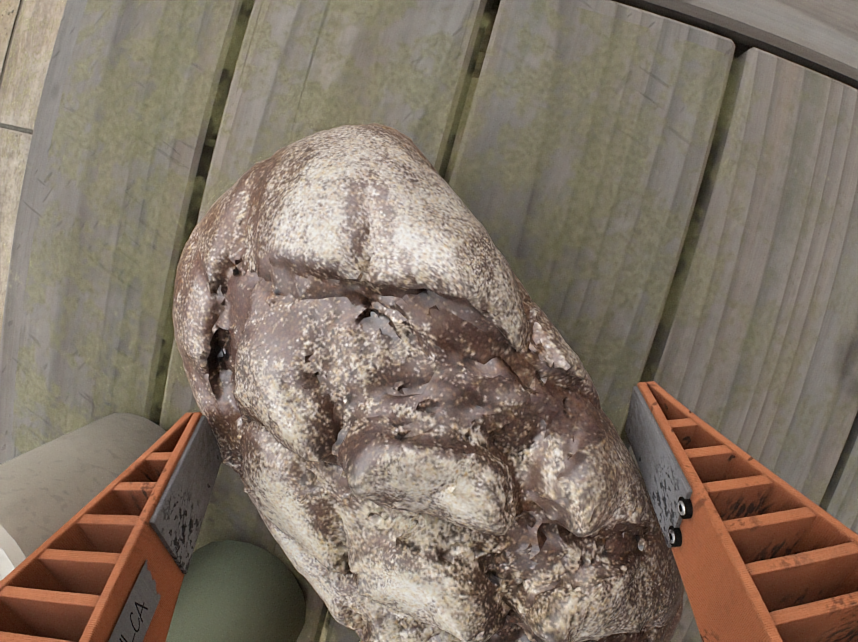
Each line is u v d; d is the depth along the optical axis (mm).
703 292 191
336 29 194
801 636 70
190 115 202
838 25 172
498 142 193
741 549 86
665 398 114
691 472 95
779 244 186
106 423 203
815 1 172
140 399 221
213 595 182
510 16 187
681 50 182
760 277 188
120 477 105
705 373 195
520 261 198
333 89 196
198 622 167
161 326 215
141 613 87
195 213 217
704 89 183
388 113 196
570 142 191
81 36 204
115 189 211
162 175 208
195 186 210
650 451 110
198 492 115
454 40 190
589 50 186
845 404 190
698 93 183
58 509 149
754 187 185
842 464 197
